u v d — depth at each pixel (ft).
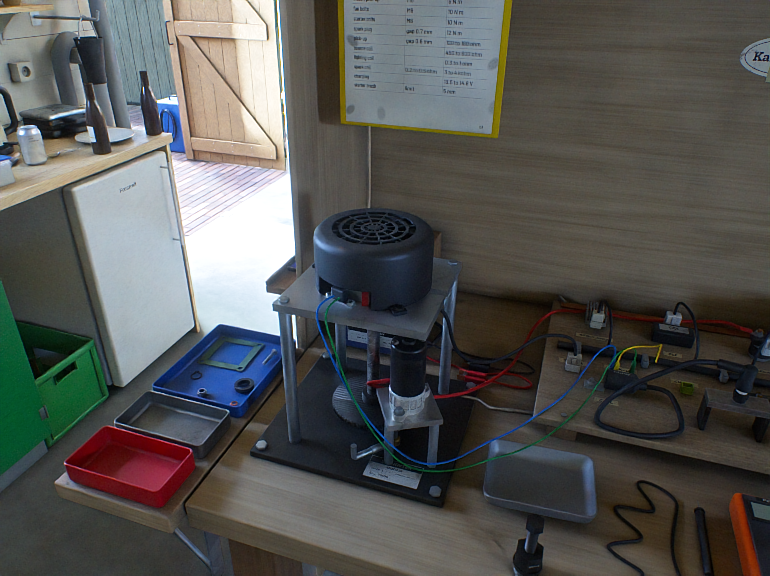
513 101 3.213
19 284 7.104
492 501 2.265
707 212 3.152
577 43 2.987
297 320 3.426
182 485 2.399
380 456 2.509
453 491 2.388
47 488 6.132
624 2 2.843
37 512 5.864
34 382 6.027
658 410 2.692
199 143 15.940
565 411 2.678
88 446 2.485
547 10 2.963
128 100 22.616
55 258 6.689
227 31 14.210
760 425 2.501
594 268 3.494
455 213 3.620
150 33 21.027
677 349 3.126
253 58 14.368
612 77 3.006
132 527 5.722
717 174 3.053
